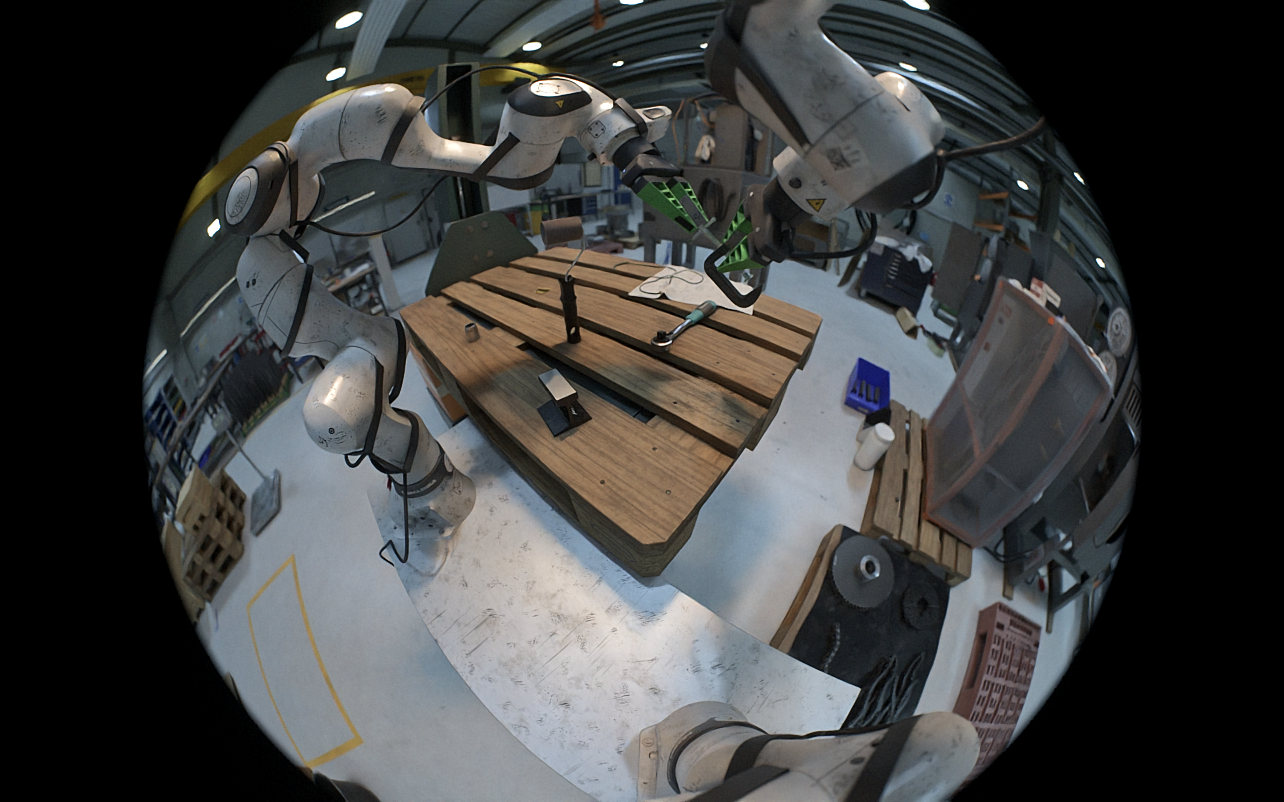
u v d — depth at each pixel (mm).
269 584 635
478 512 534
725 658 349
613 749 239
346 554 1022
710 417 456
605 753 233
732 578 1134
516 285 908
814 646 764
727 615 1015
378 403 304
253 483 1119
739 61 89
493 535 501
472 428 702
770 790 52
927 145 74
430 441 440
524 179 333
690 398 488
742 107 138
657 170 313
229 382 1200
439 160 258
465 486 536
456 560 454
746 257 323
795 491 1442
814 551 1188
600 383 586
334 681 466
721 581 1127
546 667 336
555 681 320
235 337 2482
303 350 228
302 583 780
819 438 1709
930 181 92
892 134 80
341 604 806
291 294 180
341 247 4886
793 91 94
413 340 854
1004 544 878
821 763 63
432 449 442
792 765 84
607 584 447
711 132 1864
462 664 314
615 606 420
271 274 145
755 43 73
